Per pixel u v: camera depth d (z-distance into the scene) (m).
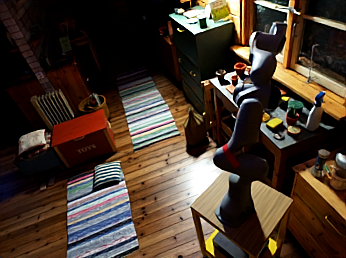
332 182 1.271
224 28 2.310
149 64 4.595
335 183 1.254
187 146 2.744
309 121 1.457
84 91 3.504
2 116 4.233
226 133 2.403
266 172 1.048
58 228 2.279
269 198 1.328
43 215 2.430
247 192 1.200
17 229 2.367
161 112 3.335
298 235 1.681
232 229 1.242
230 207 1.244
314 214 1.410
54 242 2.177
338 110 1.421
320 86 1.620
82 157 2.803
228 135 2.371
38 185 2.764
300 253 1.716
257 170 1.042
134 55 5.082
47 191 2.665
